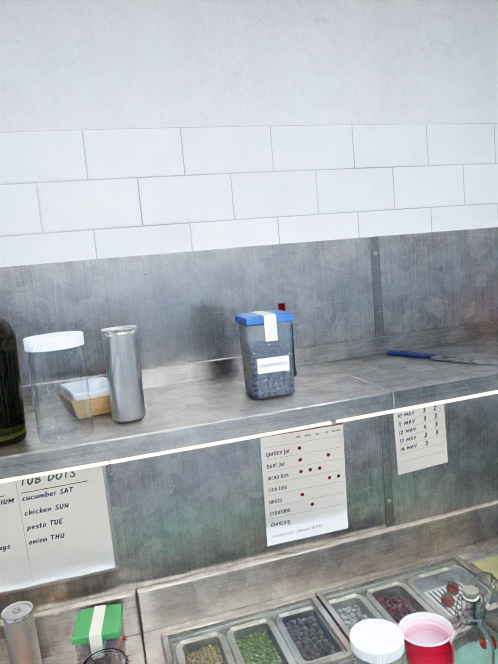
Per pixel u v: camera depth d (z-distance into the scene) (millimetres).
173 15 1119
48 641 1143
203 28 1138
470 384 1003
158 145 1136
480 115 1349
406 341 1328
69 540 1144
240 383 1127
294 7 1189
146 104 1121
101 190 1112
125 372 893
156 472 1195
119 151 1115
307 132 1225
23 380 1099
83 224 1108
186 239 1171
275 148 1207
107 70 1093
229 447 1237
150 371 1158
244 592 1262
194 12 1130
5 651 1120
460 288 1372
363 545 1342
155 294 1158
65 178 1090
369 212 1287
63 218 1096
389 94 1273
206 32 1141
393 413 1348
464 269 1371
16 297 1080
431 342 1348
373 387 997
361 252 1285
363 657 870
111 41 1090
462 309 1380
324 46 1217
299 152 1224
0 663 1119
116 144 1112
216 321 1201
